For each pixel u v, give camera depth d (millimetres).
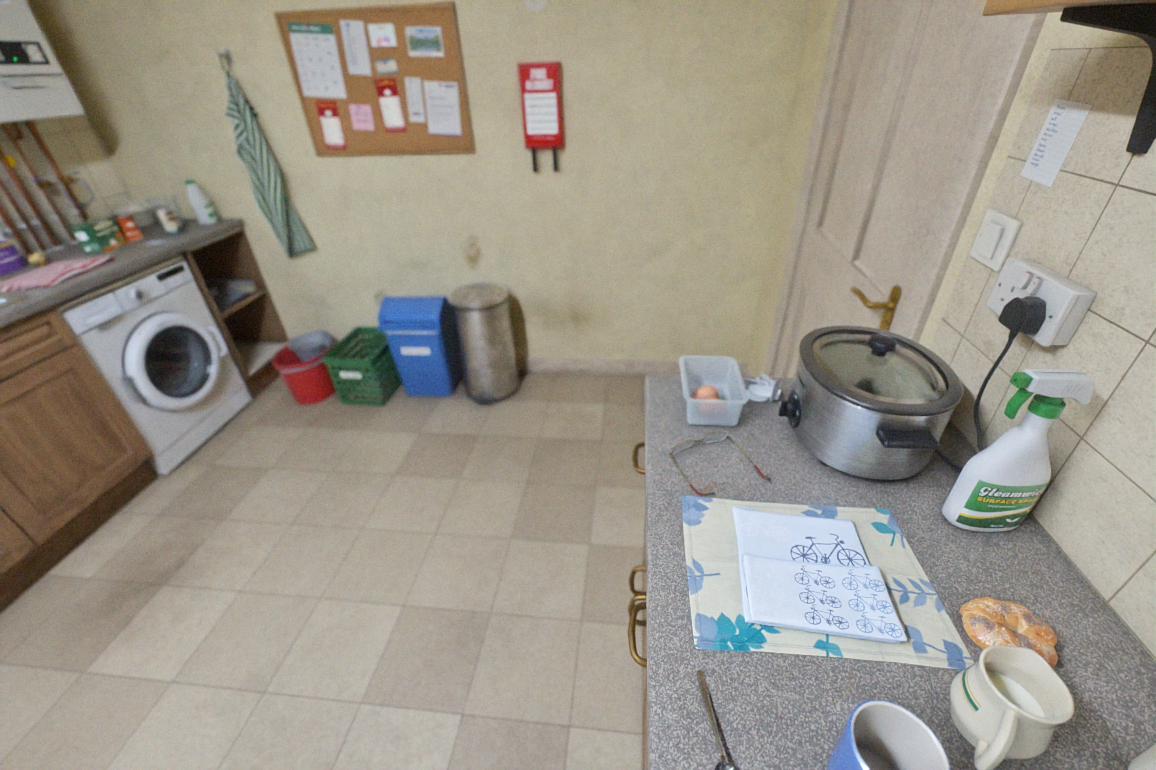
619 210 2349
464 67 2095
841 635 609
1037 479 678
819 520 752
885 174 1282
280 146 2361
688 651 607
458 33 2023
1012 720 454
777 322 2101
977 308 895
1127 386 620
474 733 1337
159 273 2176
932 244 1014
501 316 2435
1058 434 718
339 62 2123
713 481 849
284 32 2084
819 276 1687
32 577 1785
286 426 2544
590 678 1446
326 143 2314
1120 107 639
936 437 779
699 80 2027
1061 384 610
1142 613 593
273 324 2912
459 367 2834
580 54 2023
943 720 534
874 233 1332
